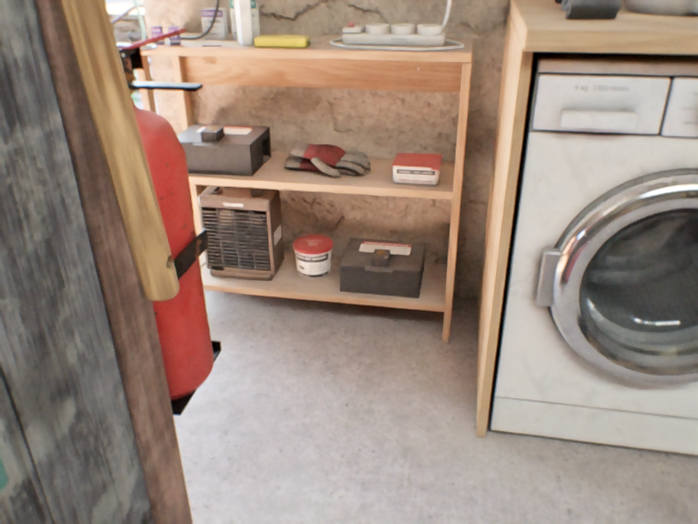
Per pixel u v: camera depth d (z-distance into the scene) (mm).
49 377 619
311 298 1801
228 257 1896
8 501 571
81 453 685
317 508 1267
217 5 1600
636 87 1036
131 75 784
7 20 525
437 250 1929
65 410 650
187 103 1833
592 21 1056
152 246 405
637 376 1242
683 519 1235
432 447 1416
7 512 571
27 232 571
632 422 1355
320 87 1744
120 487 776
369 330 1840
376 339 1799
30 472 599
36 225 582
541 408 1383
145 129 768
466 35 1627
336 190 1628
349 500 1284
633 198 1086
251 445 1427
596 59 1041
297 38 1482
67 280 636
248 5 1501
